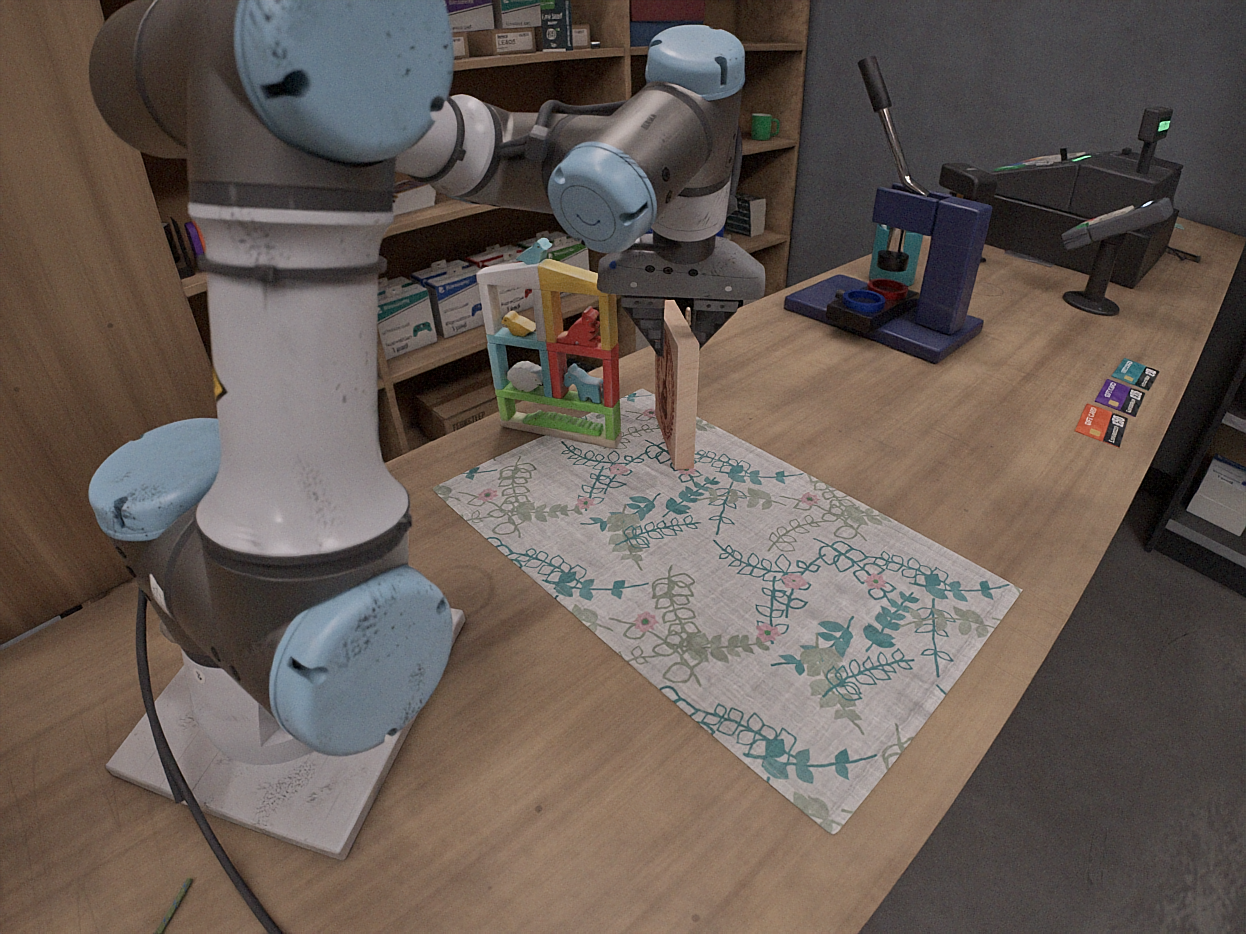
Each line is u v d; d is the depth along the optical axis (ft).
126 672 1.538
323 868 1.169
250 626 0.821
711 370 2.760
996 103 6.213
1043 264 3.908
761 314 3.232
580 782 1.324
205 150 0.619
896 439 2.314
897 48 6.705
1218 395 5.727
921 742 1.363
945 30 6.224
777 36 7.569
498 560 1.868
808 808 1.257
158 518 0.976
